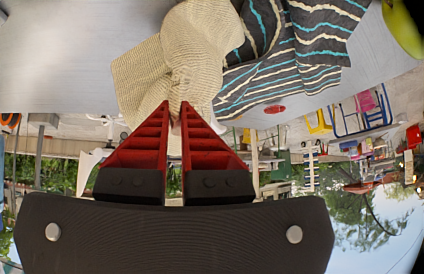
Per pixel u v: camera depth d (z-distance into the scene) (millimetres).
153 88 117
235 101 278
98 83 254
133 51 143
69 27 124
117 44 170
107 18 127
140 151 72
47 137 2598
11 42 103
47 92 252
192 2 103
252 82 250
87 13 114
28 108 303
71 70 204
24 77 184
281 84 245
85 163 1199
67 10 101
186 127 87
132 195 55
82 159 1231
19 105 276
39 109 321
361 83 179
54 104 308
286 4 96
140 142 78
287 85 246
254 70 191
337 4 67
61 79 221
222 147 78
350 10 63
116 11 121
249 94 294
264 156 4008
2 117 969
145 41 139
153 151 72
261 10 100
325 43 123
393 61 77
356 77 169
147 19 137
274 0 78
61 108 335
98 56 186
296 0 77
